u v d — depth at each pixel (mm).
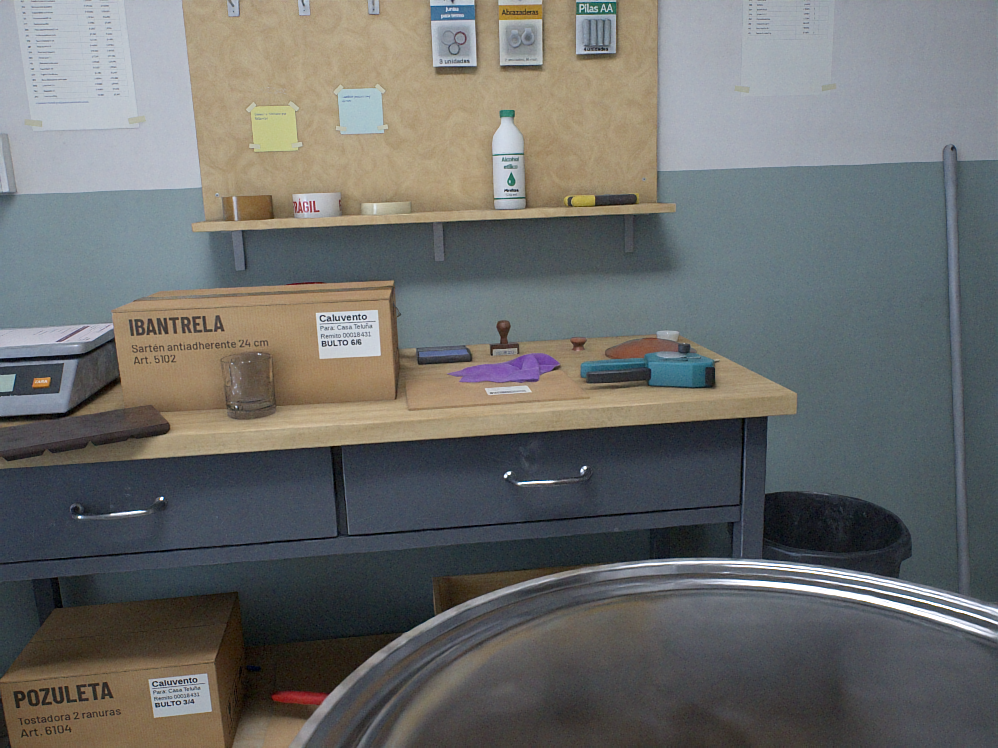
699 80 1832
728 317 1960
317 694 1616
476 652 598
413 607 2026
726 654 578
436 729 509
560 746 489
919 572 2174
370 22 1711
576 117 1801
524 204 1749
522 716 518
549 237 1869
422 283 1858
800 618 621
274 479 1329
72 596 1920
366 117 1749
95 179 1731
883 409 2059
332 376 1398
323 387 1401
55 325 1785
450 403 1362
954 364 1938
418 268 1850
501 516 1389
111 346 1584
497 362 1684
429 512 1372
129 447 1250
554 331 1917
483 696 540
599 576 706
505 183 1721
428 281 1859
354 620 2016
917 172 1937
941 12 1862
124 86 1697
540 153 1809
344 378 1400
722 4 1803
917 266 1987
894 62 1874
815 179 1912
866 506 1918
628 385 1453
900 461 2096
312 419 1310
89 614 1678
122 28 1674
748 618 624
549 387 1445
